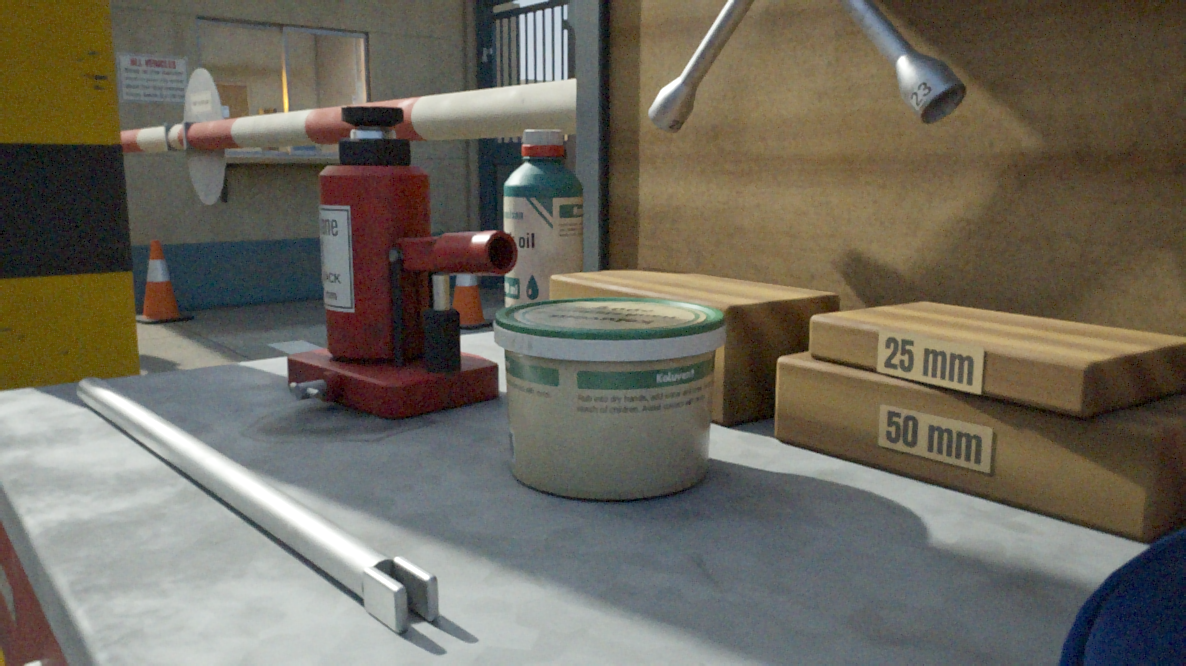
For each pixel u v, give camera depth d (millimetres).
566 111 1305
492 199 7452
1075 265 573
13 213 747
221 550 391
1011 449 437
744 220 779
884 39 601
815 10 703
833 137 702
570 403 438
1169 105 524
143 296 6202
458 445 538
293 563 378
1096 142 556
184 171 6256
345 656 306
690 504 444
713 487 468
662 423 442
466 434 560
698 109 808
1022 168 592
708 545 396
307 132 2028
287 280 6776
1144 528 397
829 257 716
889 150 665
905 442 479
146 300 5921
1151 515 396
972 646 314
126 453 522
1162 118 528
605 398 434
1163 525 404
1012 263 604
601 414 436
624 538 403
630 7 862
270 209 6636
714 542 399
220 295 6502
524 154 812
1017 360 426
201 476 455
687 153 824
